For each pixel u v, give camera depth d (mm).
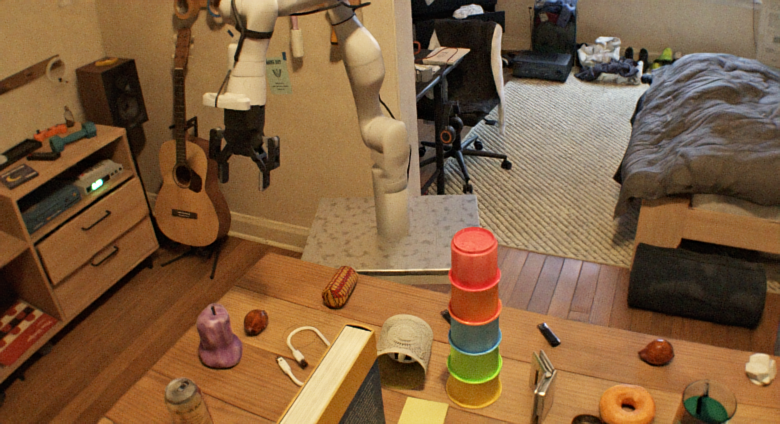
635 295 2172
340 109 2301
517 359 1103
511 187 3149
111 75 2385
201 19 2368
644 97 3084
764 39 4324
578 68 4862
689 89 2638
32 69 2313
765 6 4200
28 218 1993
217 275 2611
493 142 3660
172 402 893
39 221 2034
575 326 1168
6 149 2265
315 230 1642
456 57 2746
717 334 2060
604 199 2988
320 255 1536
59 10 2398
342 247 1563
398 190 1517
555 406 992
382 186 1509
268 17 967
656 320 2172
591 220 2821
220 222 2537
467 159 3487
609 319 2207
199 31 2403
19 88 2279
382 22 2024
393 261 1495
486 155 3277
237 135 1048
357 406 796
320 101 2321
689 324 2129
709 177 2069
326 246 1571
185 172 2647
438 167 2976
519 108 4122
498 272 907
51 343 2166
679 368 1034
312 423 680
